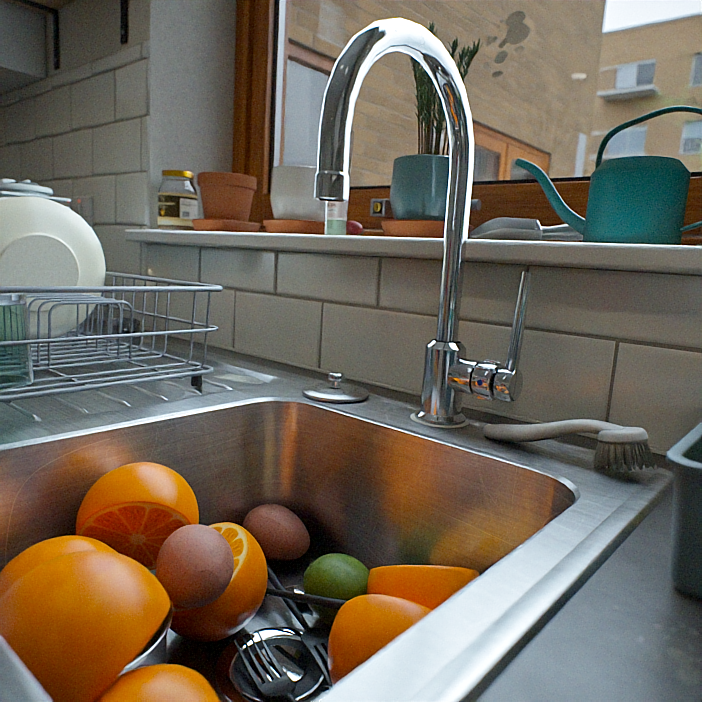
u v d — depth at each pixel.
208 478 0.612
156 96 1.098
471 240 0.632
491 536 0.511
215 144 1.210
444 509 0.542
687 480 0.293
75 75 1.260
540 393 0.624
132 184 1.141
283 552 0.615
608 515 0.396
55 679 0.274
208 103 1.183
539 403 0.625
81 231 0.816
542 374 0.620
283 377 0.773
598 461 0.481
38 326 0.675
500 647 0.250
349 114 0.425
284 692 0.436
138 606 0.306
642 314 0.551
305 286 0.847
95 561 0.317
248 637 0.508
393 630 0.393
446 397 0.586
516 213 0.844
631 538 0.369
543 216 0.818
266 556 0.620
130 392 0.672
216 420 0.613
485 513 0.514
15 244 0.748
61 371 0.758
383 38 0.440
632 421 0.564
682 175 0.556
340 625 0.415
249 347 0.943
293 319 0.869
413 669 0.235
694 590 0.299
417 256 0.680
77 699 0.276
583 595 0.301
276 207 0.895
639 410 0.559
